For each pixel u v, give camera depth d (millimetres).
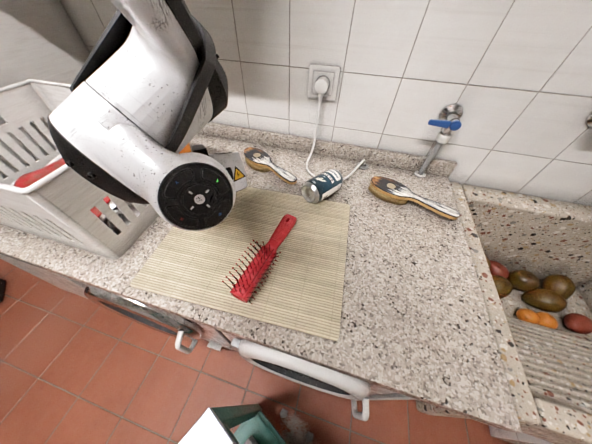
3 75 575
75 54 707
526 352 497
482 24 445
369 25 494
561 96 489
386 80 560
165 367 1094
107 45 202
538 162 598
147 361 1110
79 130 183
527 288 723
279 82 638
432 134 623
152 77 193
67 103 186
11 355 1120
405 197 576
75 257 485
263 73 632
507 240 726
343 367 357
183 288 437
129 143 190
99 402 1004
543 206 634
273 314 407
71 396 1017
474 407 326
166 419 969
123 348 1146
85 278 453
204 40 184
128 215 478
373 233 538
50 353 1128
